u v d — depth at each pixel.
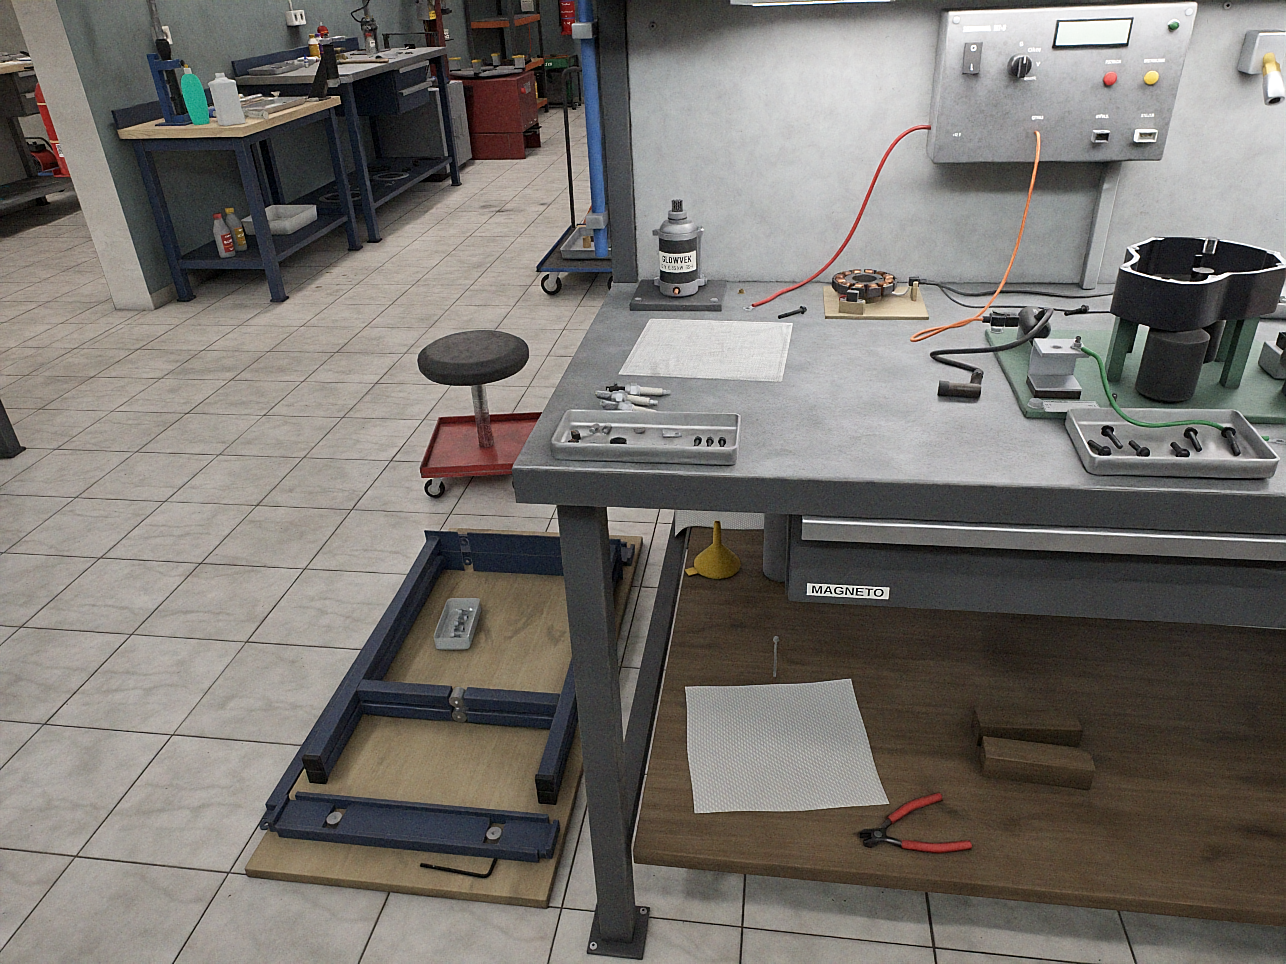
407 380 3.509
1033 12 1.171
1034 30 1.180
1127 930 1.450
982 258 1.423
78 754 1.875
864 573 1.015
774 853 1.343
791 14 1.295
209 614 2.270
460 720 1.867
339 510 2.682
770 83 1.343
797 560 1.019
